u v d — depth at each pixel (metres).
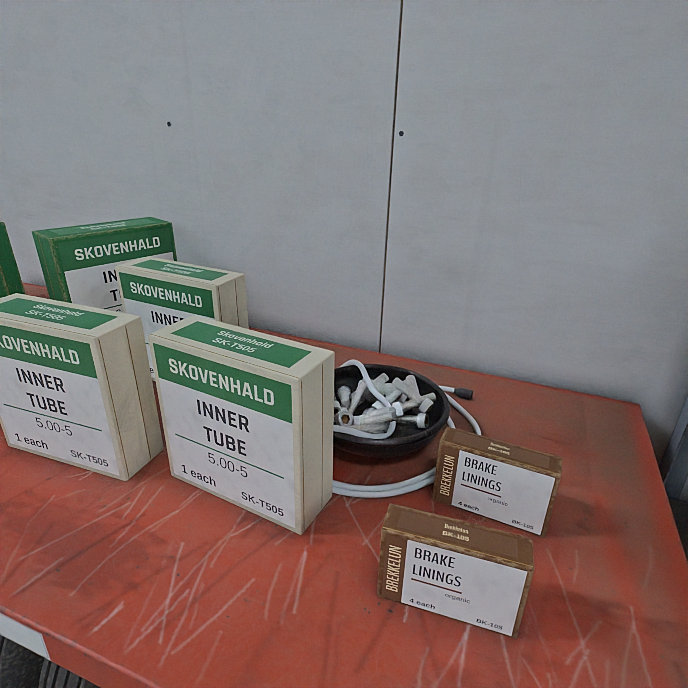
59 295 0.735
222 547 0.437
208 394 0.437
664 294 0.627
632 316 0.651
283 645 0.359
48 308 0.499
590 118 0.583
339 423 0.516
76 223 0.979
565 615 0.387
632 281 0.634
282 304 0.864
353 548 0.439
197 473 0.494
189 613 0.380
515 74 0.594
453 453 0.462
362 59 0.654
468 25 0.593
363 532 0.456
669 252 0.607
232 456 0.455
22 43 0.856
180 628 0.369
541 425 0.625
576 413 0.652
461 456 0.460
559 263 0.659
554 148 0.609
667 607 0.397
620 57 0.552
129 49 0.781
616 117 0.574
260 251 0.837
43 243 0.707
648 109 0.560
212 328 0.463
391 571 0.378
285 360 0.405
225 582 0.405
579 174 0.610
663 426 0.693
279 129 0.737
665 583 0.417
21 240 1.062
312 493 0.450
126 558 0.425
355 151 0.706
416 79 0.637
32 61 0.863
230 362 0.407
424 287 0.746
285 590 0.399
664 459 0.690
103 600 0.389
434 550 0.355
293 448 0.410
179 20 0.731
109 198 0.920
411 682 0.338
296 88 0.703
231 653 0.353
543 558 0.435
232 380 0.414
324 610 0.384
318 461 0.446
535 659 0.355
